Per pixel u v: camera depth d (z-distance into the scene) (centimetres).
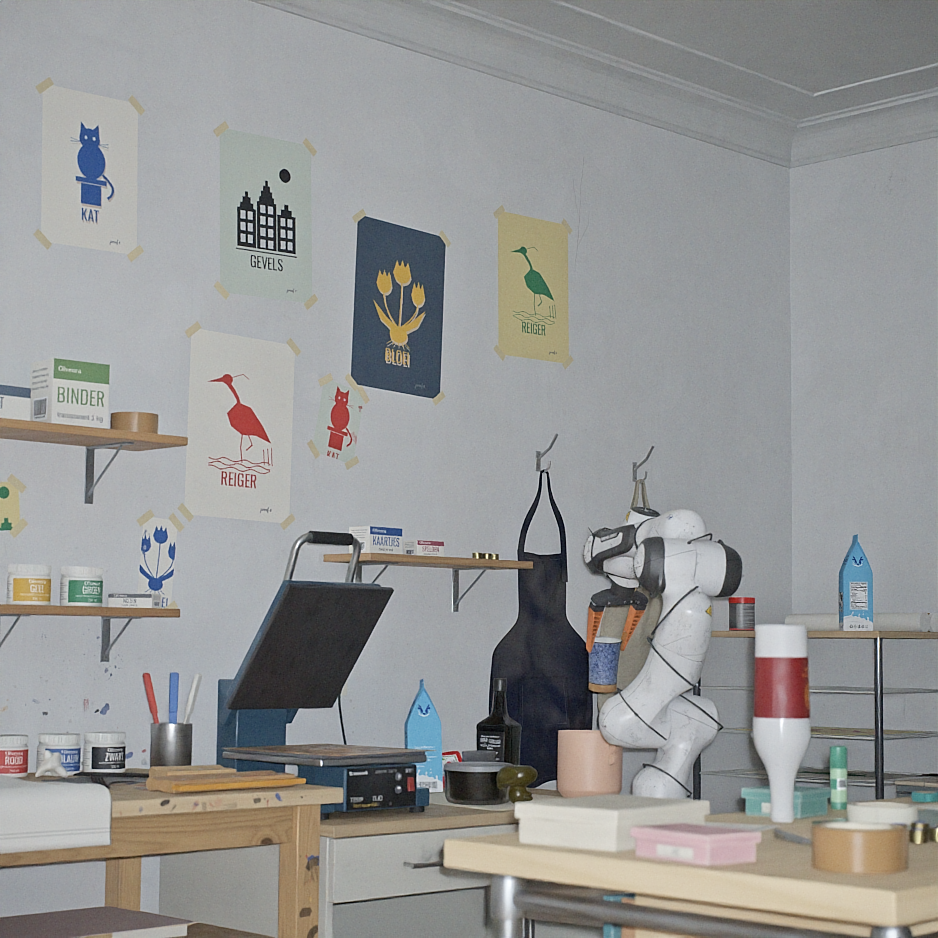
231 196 425.5
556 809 231.9
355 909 434.0
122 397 401.5
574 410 502.8
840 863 206.6
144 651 401.4
